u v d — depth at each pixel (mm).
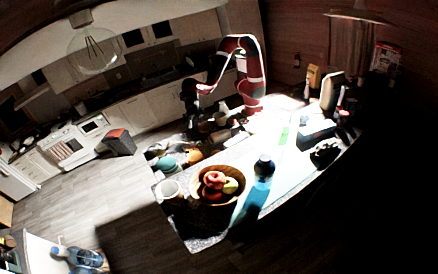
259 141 941
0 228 1301
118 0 170
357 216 1265
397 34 1176
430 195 999
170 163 932
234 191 668
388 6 942
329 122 873
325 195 1491
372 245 943
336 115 937
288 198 641
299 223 1402
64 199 2009
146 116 2822
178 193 640
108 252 1335
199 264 1220
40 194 2118
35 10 1061
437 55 790
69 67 1861
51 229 1534
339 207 1416
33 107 2019
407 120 1565
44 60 245
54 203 1945
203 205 685
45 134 1951
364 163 1749
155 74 2992
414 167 1411
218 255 1282
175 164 934
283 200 639
